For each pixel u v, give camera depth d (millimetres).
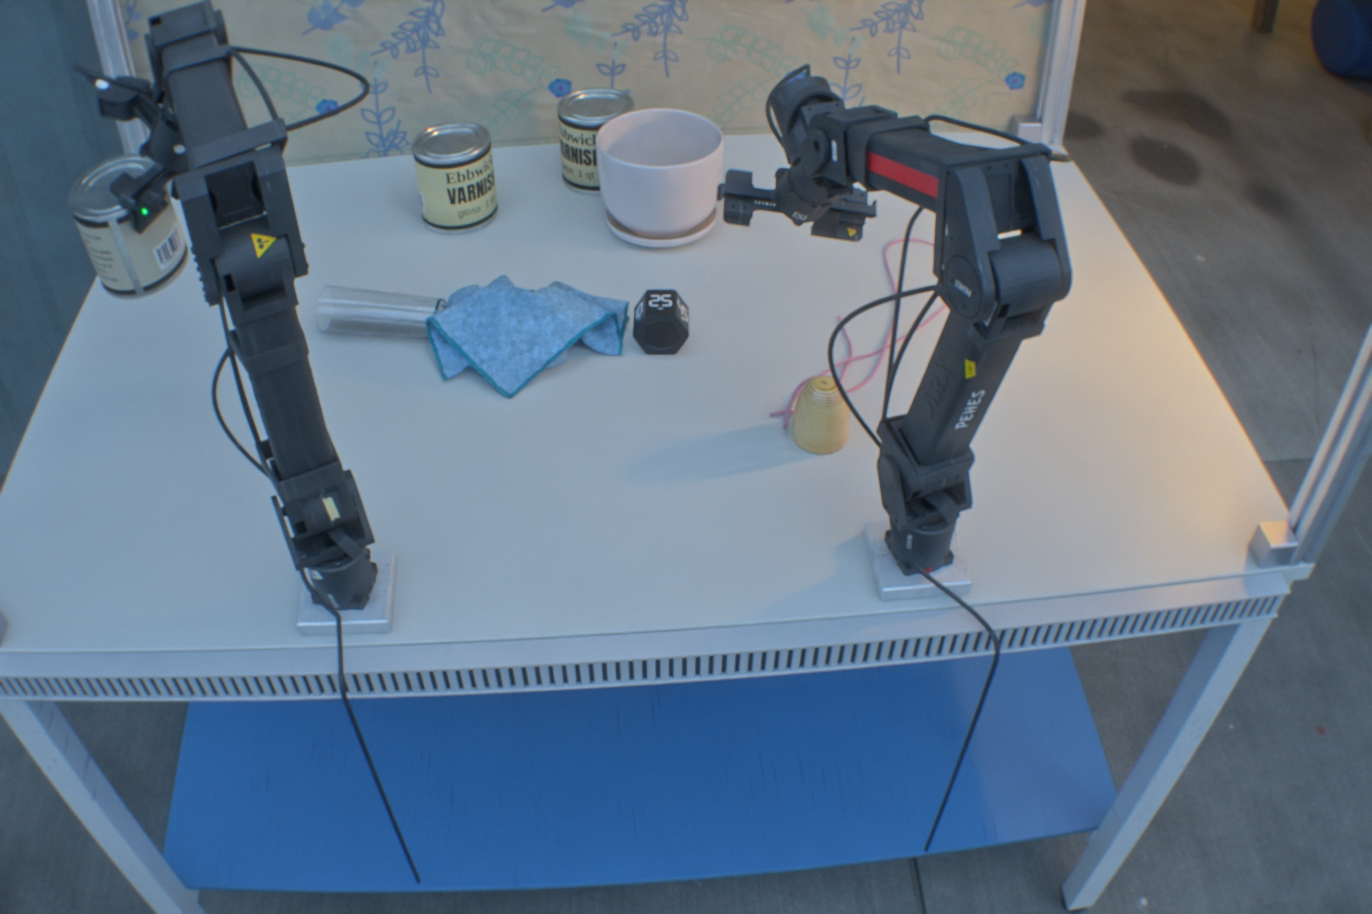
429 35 1640
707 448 1284
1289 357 2803
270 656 1091
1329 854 1780
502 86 1710
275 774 1737
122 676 1071
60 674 1070
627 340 1422
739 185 1195
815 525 1199
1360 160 3647
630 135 1585
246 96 1677
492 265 1545
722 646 1095
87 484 1263
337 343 1435
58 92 1754
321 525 1051
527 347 1358
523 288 1505
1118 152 3577
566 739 1788
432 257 1564
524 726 1806
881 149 947
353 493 1064
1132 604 1111
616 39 1669
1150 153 3582
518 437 1303
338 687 1097
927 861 1857
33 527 1214
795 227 1598
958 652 1123
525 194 1675
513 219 1627
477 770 1747
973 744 1755
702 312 1460
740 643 1097
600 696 1845
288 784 1724
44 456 1299
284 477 1009
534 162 1743
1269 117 3846
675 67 1707
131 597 1140
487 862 1632
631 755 1765
